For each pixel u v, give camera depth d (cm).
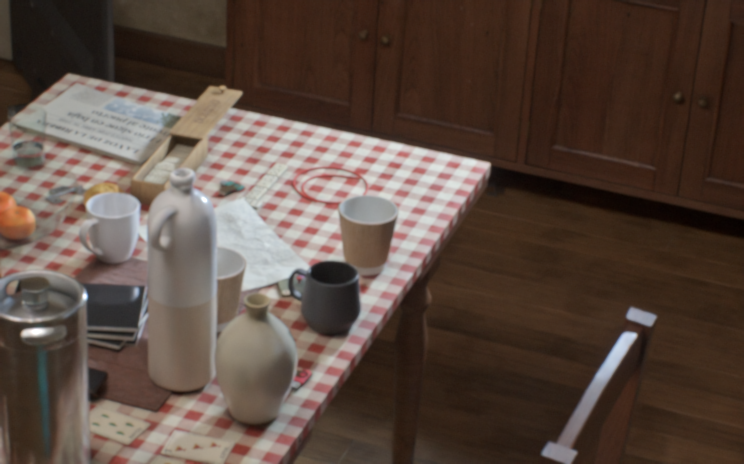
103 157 362.1
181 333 290.1
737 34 459.7
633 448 419.3
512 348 451.6
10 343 259.5
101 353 303.9
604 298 473.2
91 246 333.4
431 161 367.2
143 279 323.9
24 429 266.1
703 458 417.3
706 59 464.7
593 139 486.1
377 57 496.6
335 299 308.2
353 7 492.3
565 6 471.2
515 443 418.7
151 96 385.8
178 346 291.2
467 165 366.5
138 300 313.6
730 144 473.5
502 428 423.4
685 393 438.8
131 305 312.0
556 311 466.9
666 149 479.4
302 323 315.2
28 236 332.7
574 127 486.5
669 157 480.2
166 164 354.8
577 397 435.3
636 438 422.6
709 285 481.1
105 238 323.4
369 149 370.3
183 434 286.7
